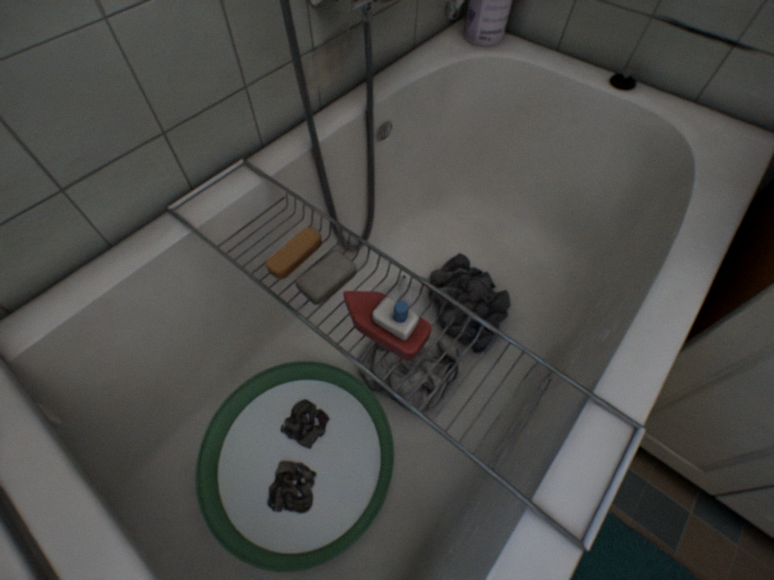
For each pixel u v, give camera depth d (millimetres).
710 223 641
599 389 499
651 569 871
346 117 786
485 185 1136
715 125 775
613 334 592
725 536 910
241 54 610
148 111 551
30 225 515
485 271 1071
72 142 501
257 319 879
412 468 812
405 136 944
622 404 486
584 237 1019
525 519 424
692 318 549
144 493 782
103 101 502
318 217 864
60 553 382
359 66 823
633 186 876
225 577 715
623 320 594
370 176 918
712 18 724
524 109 963
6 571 375
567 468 448
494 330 531
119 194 583
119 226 611
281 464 709
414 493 787
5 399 461
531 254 1091
